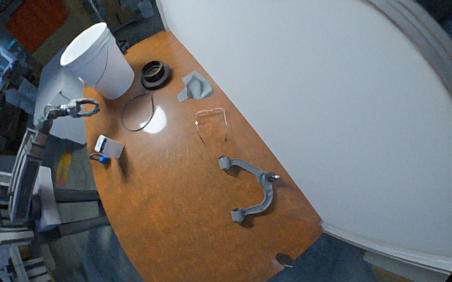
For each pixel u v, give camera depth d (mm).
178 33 821
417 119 80
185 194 520
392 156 130
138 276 760
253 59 356
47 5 891
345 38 134
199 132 628
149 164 566
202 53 661
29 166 249
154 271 363
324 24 149
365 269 632
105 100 708
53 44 1518
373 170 174
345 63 155
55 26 1302
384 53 96
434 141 59
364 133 174
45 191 339
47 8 927
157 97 706
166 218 475
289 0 169
